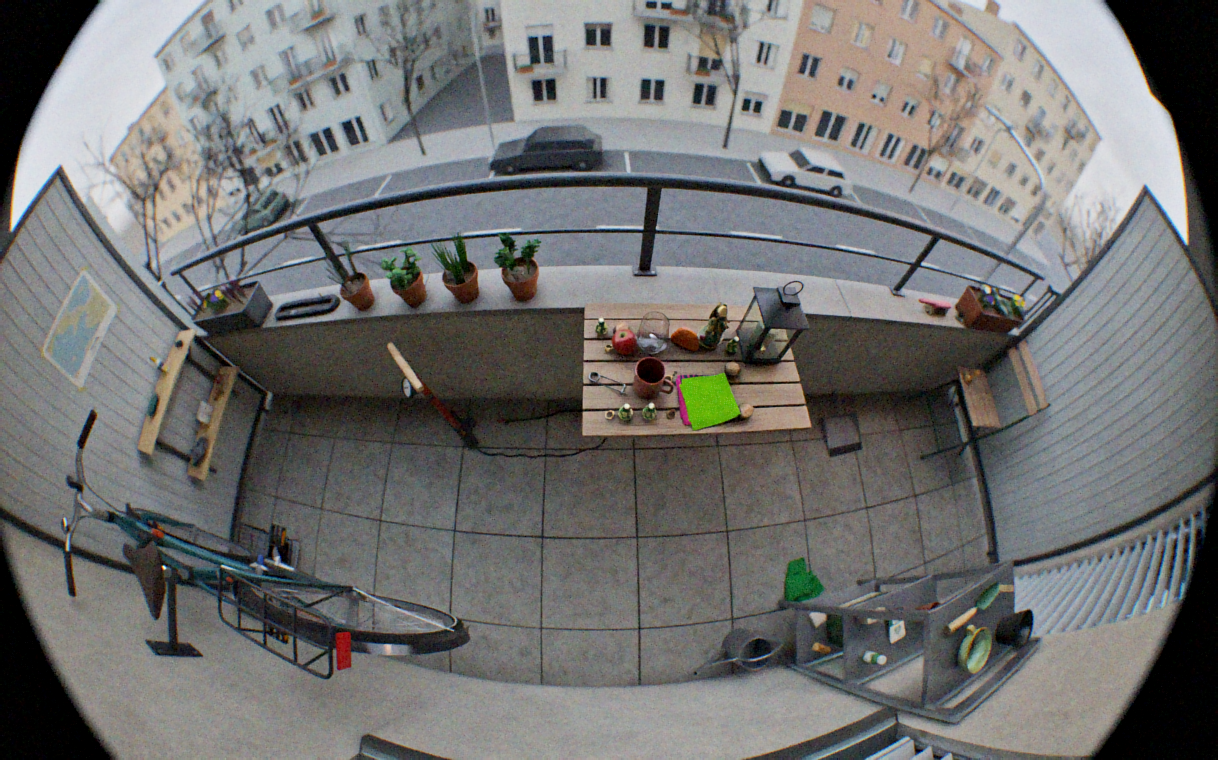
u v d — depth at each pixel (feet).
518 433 5.512
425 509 4.867
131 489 1.871
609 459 5.320
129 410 2.056
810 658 3.313
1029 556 2.794
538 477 5.178
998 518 3.890
